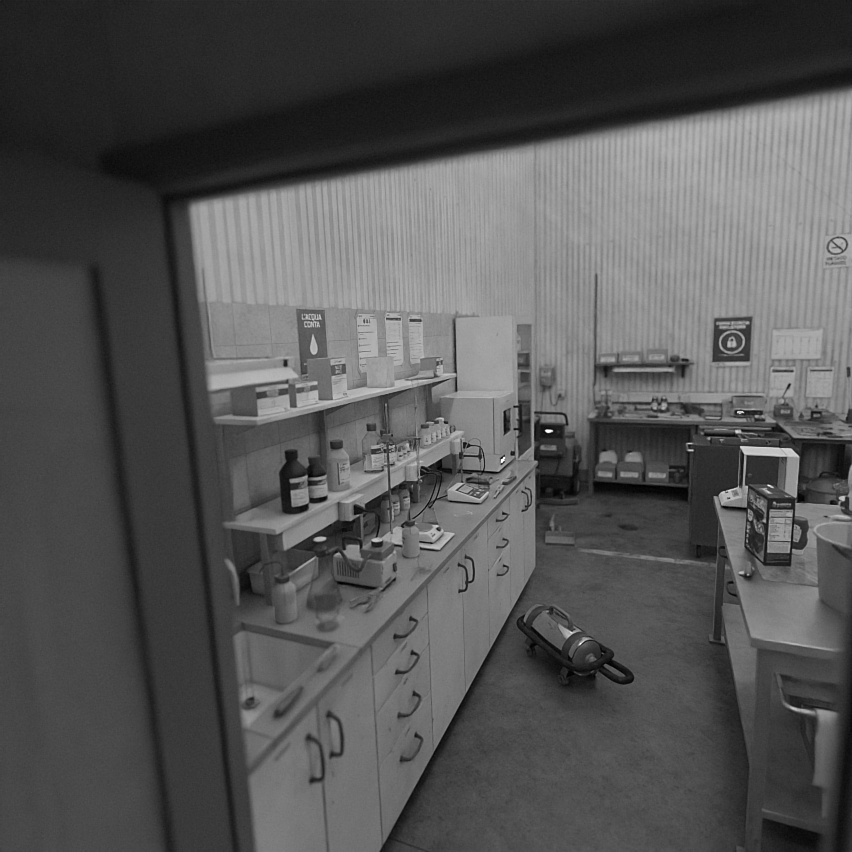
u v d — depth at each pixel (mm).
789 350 5544
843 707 601
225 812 960
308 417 2415
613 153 5890
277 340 2207
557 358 6466
